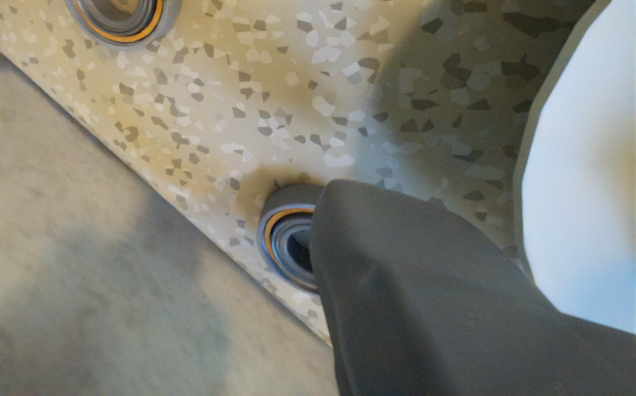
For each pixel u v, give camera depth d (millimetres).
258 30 81
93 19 87
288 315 148
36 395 92
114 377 103
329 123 83
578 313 56
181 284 132
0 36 112
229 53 86
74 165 141
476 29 66
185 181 105
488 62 67
